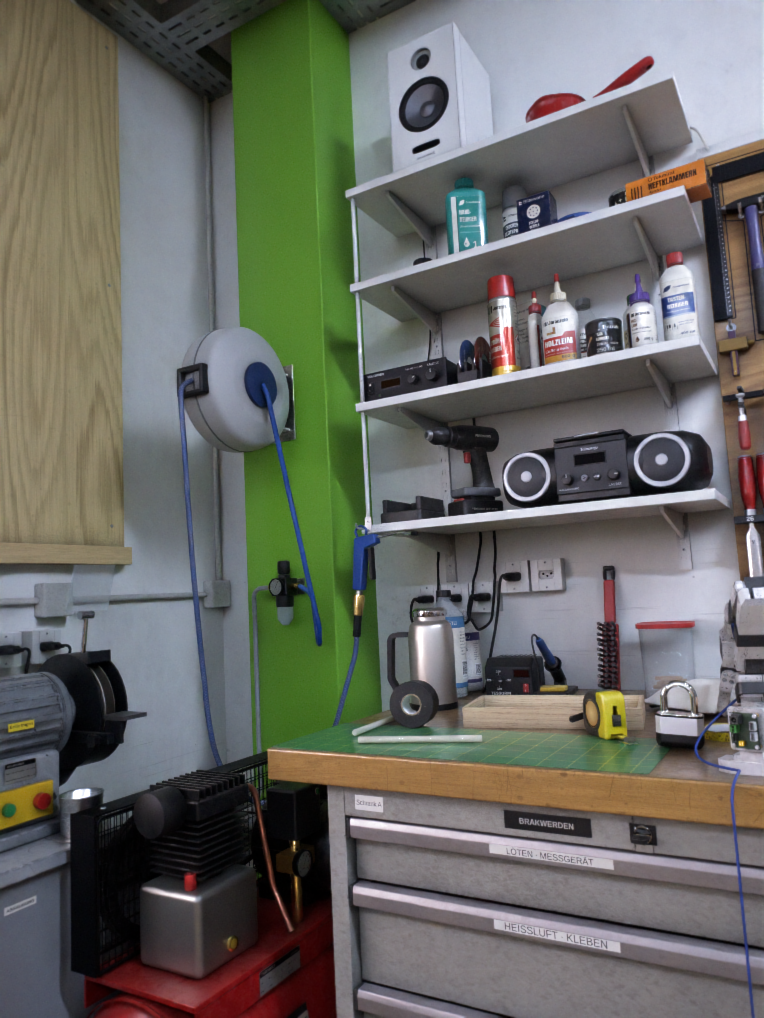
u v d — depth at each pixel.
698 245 1.646
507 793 1.008
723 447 1.608
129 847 1.395
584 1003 0.984
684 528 1.636
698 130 1.638
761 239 1.580
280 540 1.946
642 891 0.958
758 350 1.568
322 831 1.437
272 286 2.019
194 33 2.167
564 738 1.168
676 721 1.058
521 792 0.999
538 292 1.845
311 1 2.036
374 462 2.052
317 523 1.890
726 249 1.614
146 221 2.177
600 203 1.782
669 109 1.549
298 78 2.024
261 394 1.777
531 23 1.905
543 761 1.023
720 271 1.607
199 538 2.235
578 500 1.518
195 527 2.225
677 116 1.574
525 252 1.637
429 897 1.088
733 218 1.611
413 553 1.971
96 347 1.952
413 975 1.110
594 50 1.815
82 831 1.239
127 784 1.924
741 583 0.931
